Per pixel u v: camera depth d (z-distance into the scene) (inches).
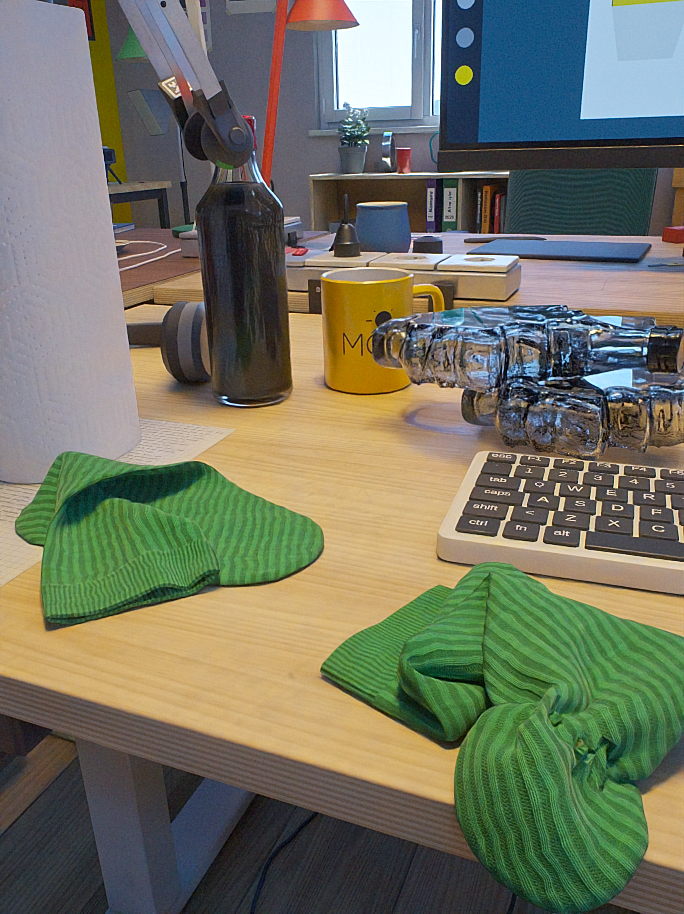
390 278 27.23
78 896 40.52
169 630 13.74
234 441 22.37
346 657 12.40
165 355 26.33
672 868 9.09
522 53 23.23
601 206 83.20
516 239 55.69
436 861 41.89
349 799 10.71
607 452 20.83
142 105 157.41
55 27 17.40
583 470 18.30
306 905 39.69
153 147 183.04
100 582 14.96
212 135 21.75
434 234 62.19
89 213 19.12
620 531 15.27
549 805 9.13
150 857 35.80
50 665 12.90
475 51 23.69
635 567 14.35
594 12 22.16
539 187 87.44
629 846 9.16
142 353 32.19
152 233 68.87
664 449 20.92
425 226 165.07
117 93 181.50
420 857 42.16
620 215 82.06
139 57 61.11
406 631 13.19
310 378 28.11
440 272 36.77
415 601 14.04
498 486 17.39
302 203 174.08
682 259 46.57
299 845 43.09
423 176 148.61
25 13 16.66
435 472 19.90
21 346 18.52
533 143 24.03
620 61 22.35
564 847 9.00
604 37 22.29
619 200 81.81
